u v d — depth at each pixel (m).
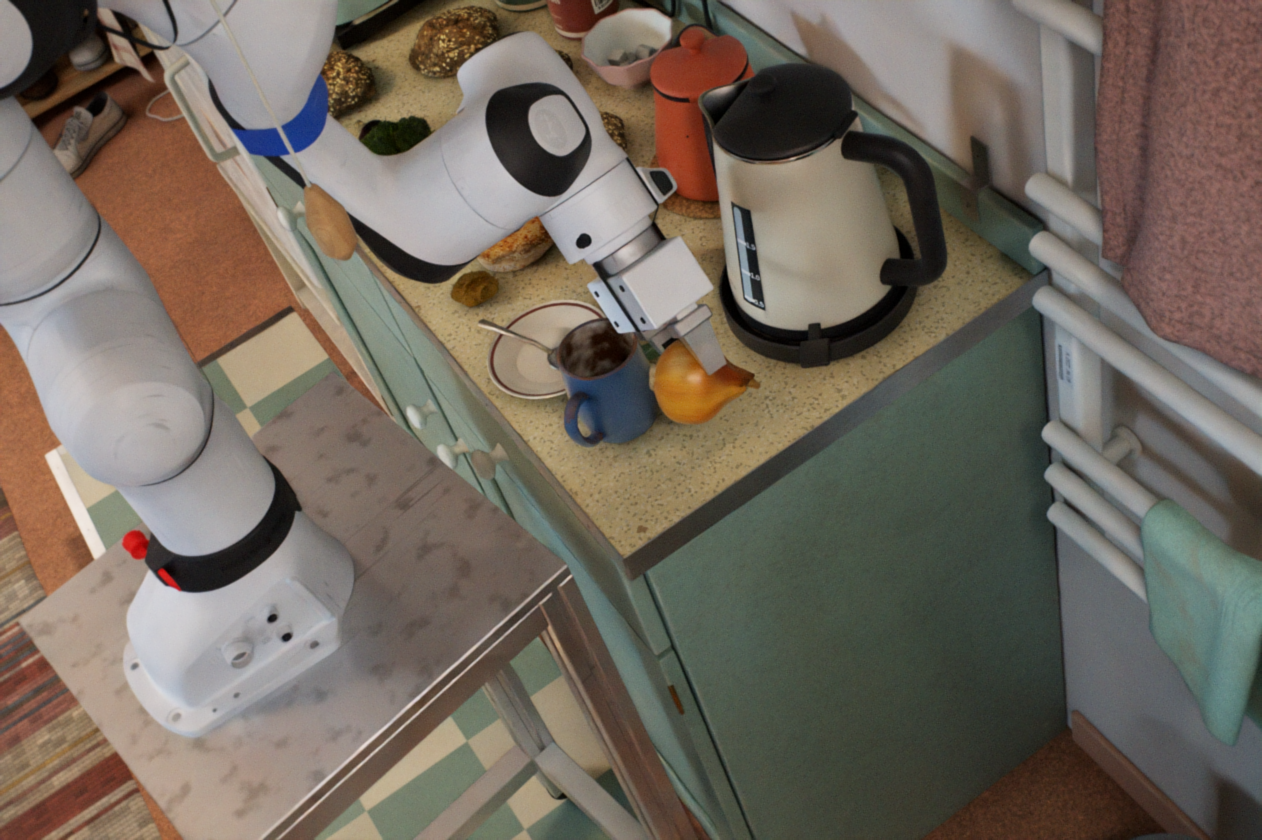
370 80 1.870
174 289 3.190
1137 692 1.833
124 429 1.077
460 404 1.708
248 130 1.077
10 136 1.005
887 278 1.397
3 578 2.771
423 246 1.177
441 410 1.931
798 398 1.411
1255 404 1.092
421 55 1.876
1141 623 1.713
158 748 1.344
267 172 2.107
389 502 1.462
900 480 1.532
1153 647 1.722
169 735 1.350
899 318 1.431
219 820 1.282
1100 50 1.013
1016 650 1.886
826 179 1.309
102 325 1.112
